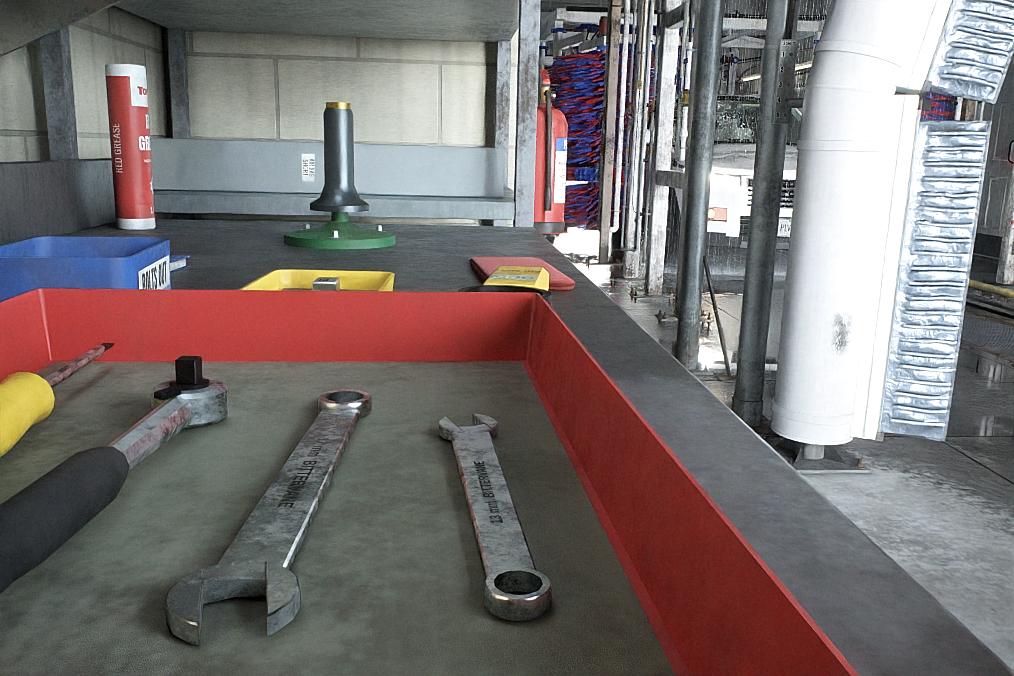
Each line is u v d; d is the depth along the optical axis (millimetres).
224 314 515
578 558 279
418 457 365
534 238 1294
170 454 360
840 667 153
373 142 2167
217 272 876
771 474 364
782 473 366
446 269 943
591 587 260
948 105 7652
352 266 946
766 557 289
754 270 3091
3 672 211
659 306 5714
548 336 476
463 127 2176
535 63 1453
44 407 377
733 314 5503
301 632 232
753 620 188
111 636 228
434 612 244
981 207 9190
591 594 256
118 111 1217
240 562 254
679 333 4017
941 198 2615
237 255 1010
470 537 292
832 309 2685
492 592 241
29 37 1225
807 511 328
